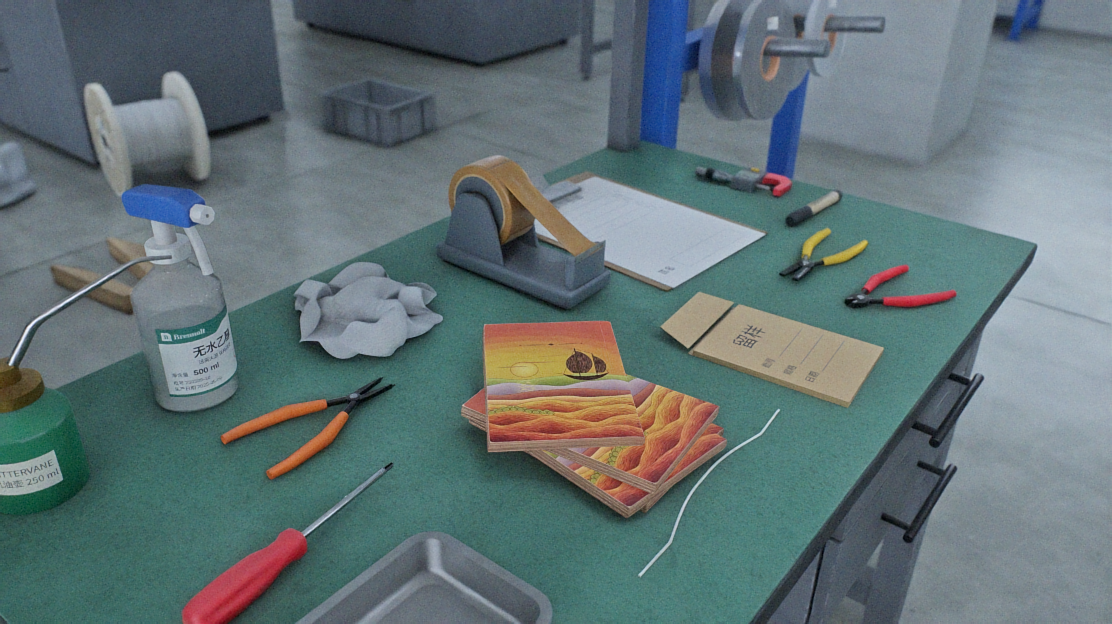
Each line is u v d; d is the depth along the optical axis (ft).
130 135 10.472
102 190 11.039
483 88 15.204
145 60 11.586
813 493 2.502
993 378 7.795
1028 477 6.652
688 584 2.203
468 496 2.464
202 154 10.791
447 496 2.462
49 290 8.826
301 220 10.382
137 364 2.996
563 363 2.812
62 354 7.837
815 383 2.938
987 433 7.109
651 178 4.557
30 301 8.631
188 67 12.081
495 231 3.457
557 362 2.816
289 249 9.719
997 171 12.224
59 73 11.117
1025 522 6.233
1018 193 11.542
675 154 4.872
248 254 9.595
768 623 4.634
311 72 15.860
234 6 12.329
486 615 2.103
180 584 2.172
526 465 2.583
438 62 16.621
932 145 12.443
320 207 10.718
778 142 6.652
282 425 2.723
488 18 15.926
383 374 2.973
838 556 3.155
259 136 12.874
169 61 11.845
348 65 16.315
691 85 15.613
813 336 3.196
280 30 18.594
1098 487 6.569
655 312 3.368
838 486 2.530
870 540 3.554
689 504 2.453
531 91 15.105
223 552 2.265
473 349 3.118
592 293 3.430
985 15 12.488
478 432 2.712
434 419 2.764
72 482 2.416
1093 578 5.791
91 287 2.270
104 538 2.299
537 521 2.384
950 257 3.827
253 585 2.086
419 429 2.720
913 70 11.972
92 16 10.899
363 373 2.976
